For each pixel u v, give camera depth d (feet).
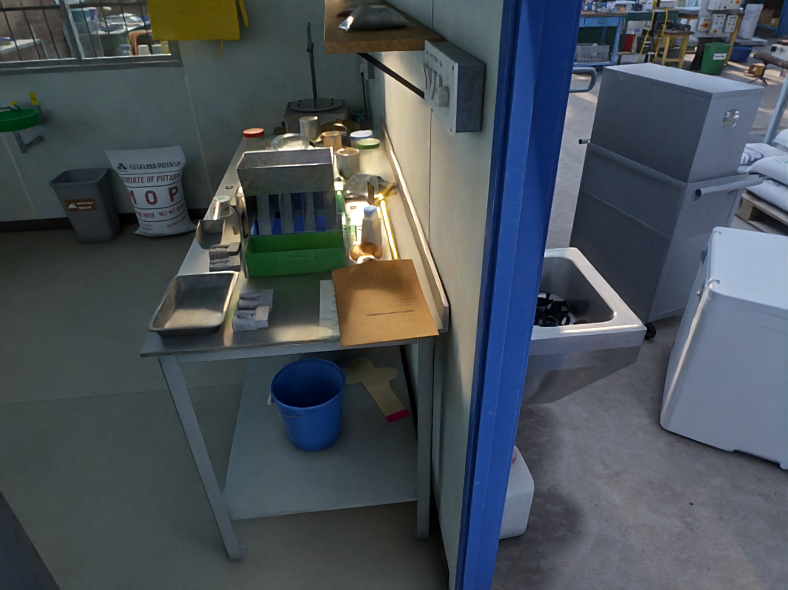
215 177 11.536
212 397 7.041
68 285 9.615
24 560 2.402
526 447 6.220
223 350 3.623
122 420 6.709
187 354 3.695
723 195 6.964
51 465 6.111
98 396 7.095
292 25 10.074
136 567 5.047
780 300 5.096
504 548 5.154
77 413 6.828
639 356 7.589
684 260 7.382
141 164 10.659
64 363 7.704
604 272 8.499
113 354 7.864
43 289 9.513
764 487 5.664
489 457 3.341
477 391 3.060
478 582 4.267
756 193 11.158
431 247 4.294
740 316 5.235
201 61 10.238
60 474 6.000
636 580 4.850
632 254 7.816
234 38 9.704
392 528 5.360
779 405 5.472
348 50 3.056
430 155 3.990
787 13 36.233
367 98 10.979
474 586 4.295
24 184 11.136
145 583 4.913
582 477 5.841
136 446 6.339
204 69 10.323
